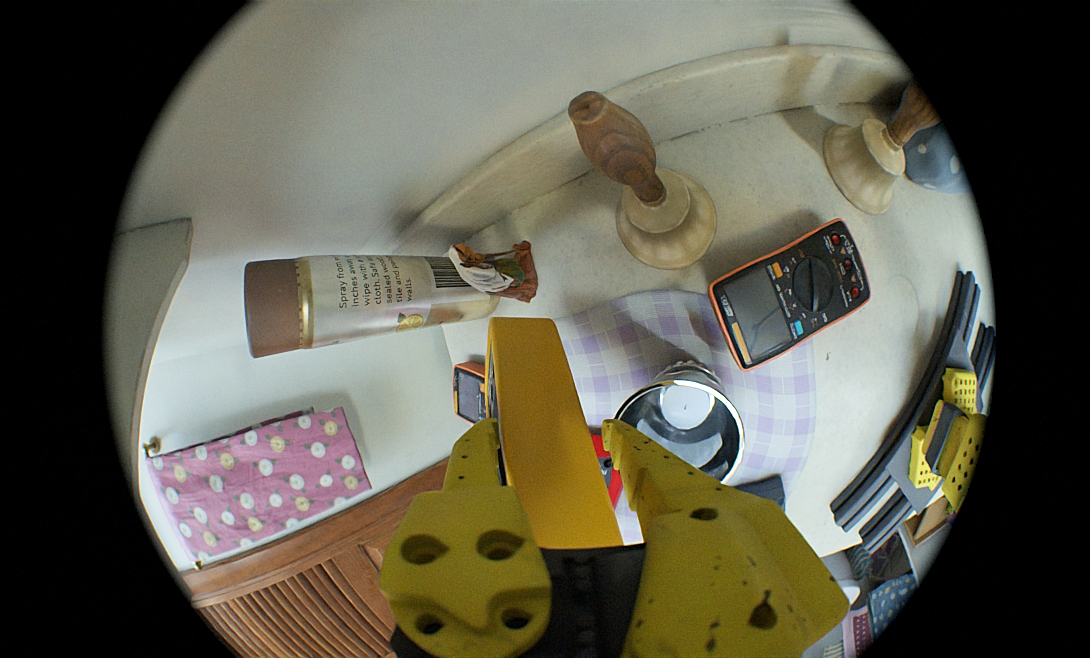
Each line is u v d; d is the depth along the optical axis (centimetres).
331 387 48.5
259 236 13.5
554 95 13.4
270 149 7.6
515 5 6.1
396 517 56.2
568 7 6.6
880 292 10.6
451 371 78.8
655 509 5.4
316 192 13.7
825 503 13.8
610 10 6.8
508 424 9.7
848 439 12.9
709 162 17.1
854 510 9.9
